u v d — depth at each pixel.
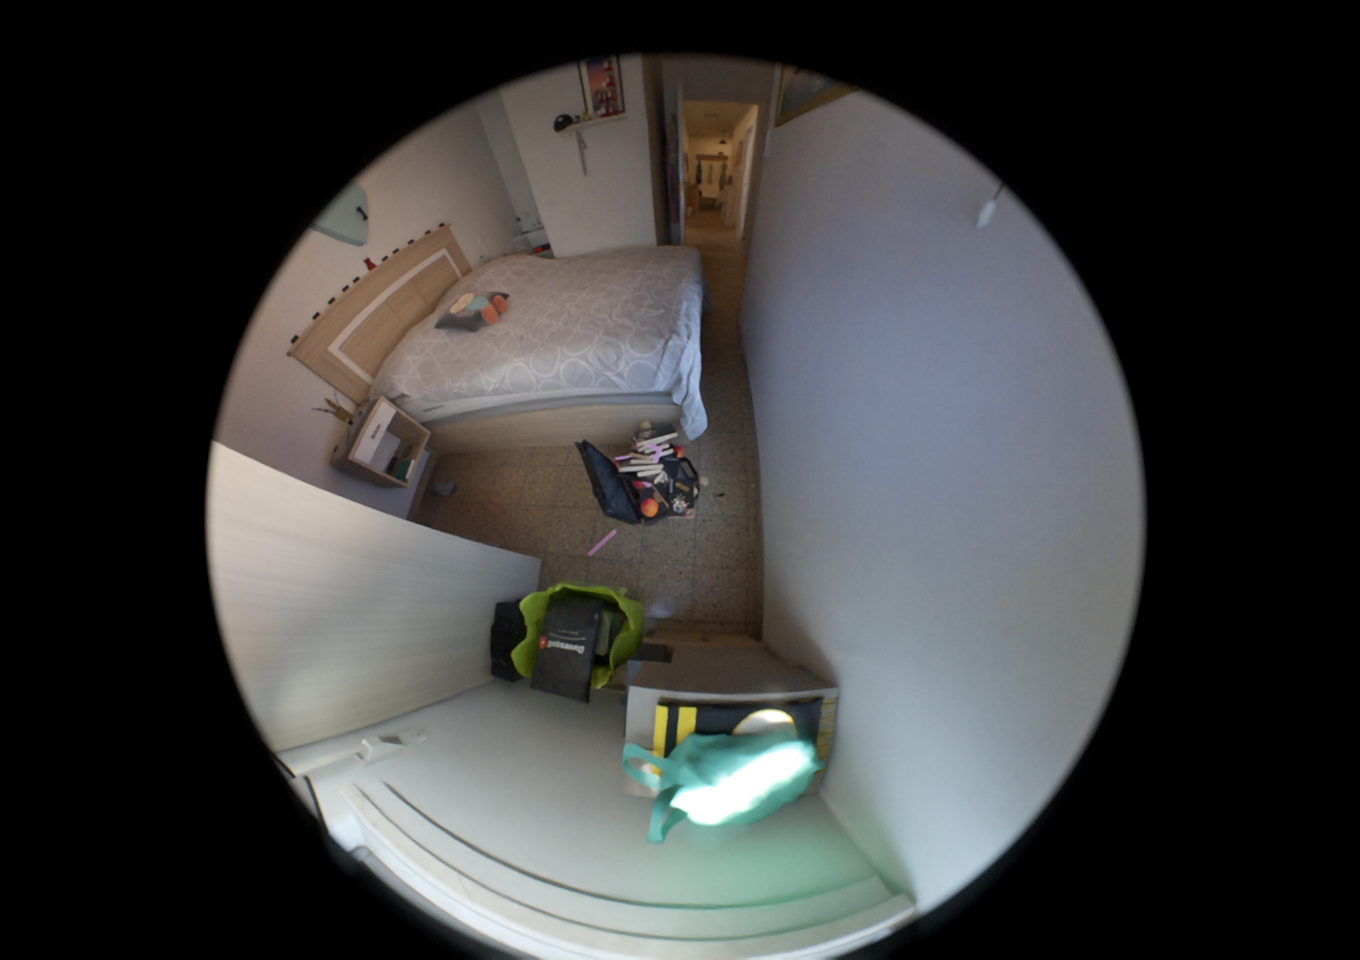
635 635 0.869
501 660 0.638
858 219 0.209
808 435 0.615
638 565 1.055
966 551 0.171
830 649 0.431
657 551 1.071
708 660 0.593
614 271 0.944
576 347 0.687
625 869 0.141
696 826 0.238
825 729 0.323
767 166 0.440
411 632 0.384
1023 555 0.099
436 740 0.282
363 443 0.586
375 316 0.534
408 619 0.383
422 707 0.361
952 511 0.195
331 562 0.205
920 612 0.228
